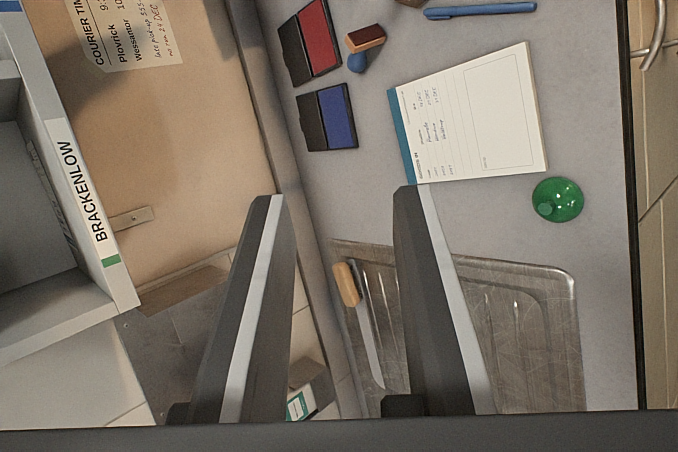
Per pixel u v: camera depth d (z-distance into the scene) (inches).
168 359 27.98
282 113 32.53
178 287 26.40
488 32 18.52
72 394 24.49
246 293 2.99
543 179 18.92
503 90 18.54
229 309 2.88
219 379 2.45
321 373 32.88
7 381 22.47
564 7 16.01
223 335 2.70
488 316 24.16
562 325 20.61
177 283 27.27
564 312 20.25
